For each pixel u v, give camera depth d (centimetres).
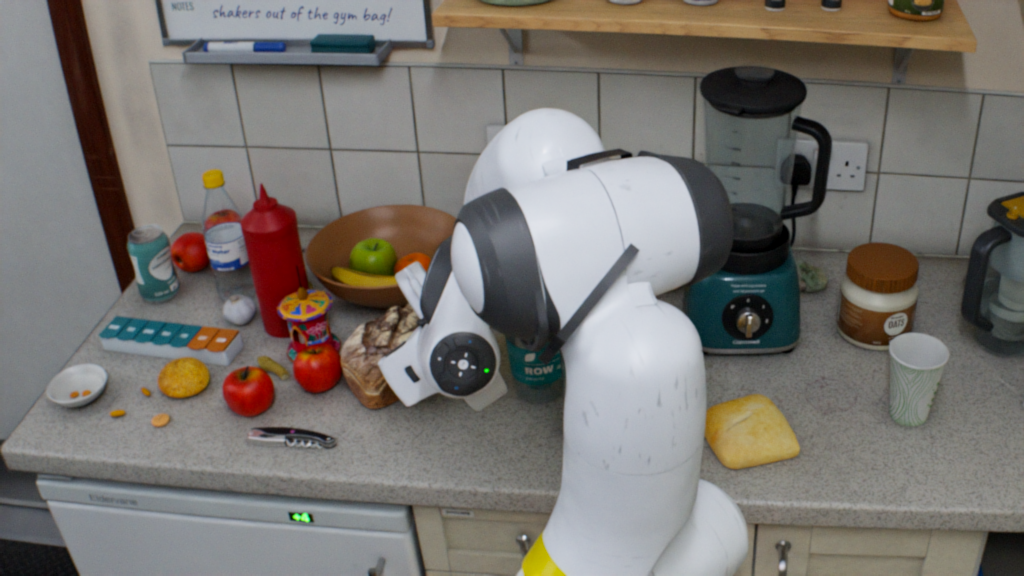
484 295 74.5
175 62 163.4
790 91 140.0
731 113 135.3
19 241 195.3
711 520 95.5
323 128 170.4
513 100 168.0
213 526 137.1
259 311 158.9
